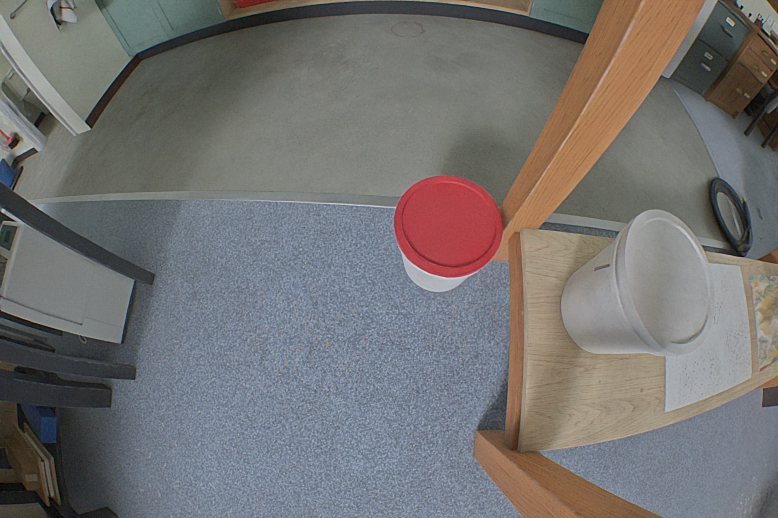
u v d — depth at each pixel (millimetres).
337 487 531
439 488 528
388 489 530
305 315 683
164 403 586
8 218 379
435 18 1188
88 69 890
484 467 462
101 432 522
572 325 437
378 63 1031
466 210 548
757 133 1071
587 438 389
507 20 1153
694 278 283
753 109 1064
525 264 512
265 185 823
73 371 384
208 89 1039
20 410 323
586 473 511
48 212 858
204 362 635
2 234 281
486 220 540
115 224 798
